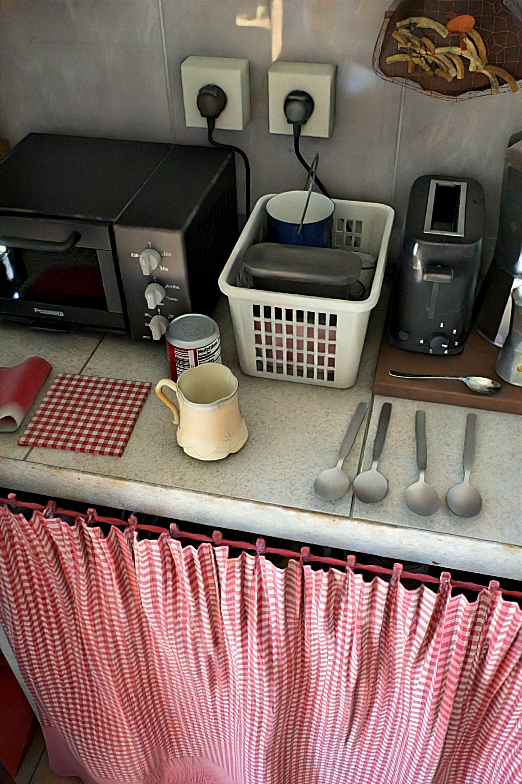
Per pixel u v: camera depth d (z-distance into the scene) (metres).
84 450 0.869
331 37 0.941
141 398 0.936
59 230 0.903
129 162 1.007
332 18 0.926
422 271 0.882
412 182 1.046
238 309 0.890
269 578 0.833
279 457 0.863
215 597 0.907
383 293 1.111
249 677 0.967
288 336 0.903
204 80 0.973
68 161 1.012
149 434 0.894
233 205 1.071
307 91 0.952
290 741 1.111
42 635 1.052
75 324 1.007
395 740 1.050
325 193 1.058
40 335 1.045
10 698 1.510
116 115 1.081
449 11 0.822
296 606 0.866
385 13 0.890
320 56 0.960
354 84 0.974
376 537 0.802
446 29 0.825
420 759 0.981
